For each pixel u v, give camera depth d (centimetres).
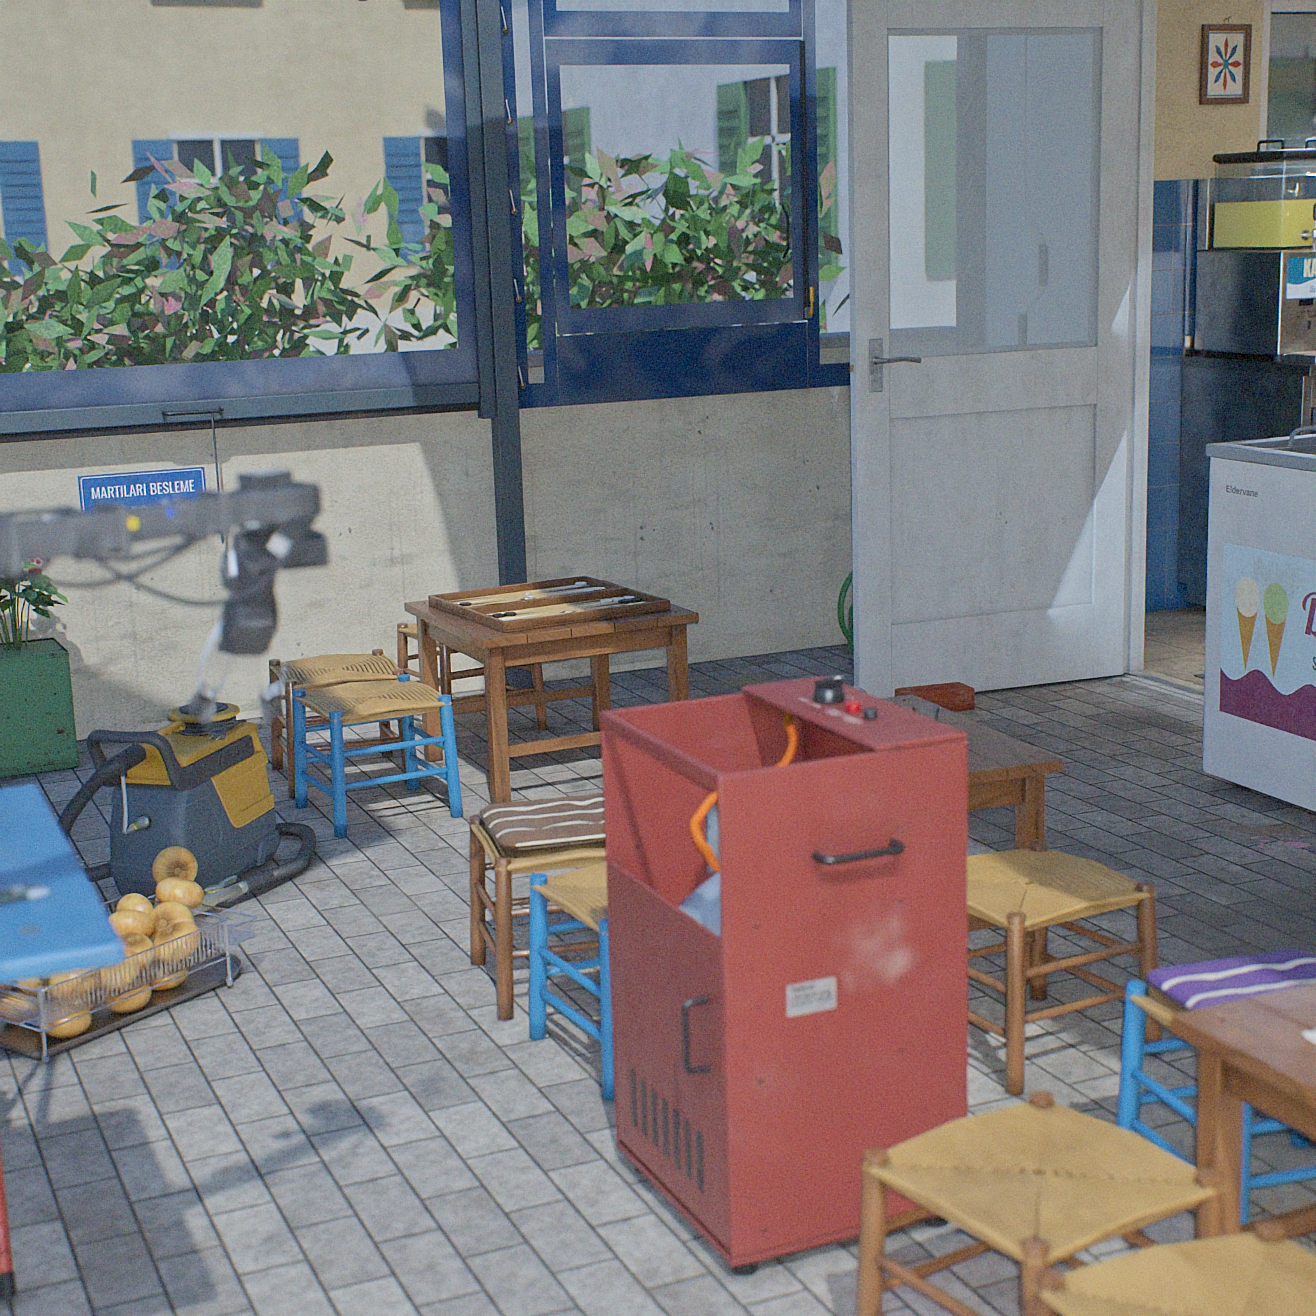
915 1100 292.8
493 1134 336.0
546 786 539.6
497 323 622.1
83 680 602.6
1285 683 485.7
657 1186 308.6
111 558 205.6
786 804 275.5
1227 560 499.9
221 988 404.5
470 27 604.0
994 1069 354.8
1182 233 715.3
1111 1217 239.6
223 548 611.9
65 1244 305.1
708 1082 285.8
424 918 440.8
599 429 652.8
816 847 278.6
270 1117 345.4
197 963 397.3
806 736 320.6
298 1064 366.7
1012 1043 342.6
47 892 229.6
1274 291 682.2
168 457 600.7
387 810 522.5
